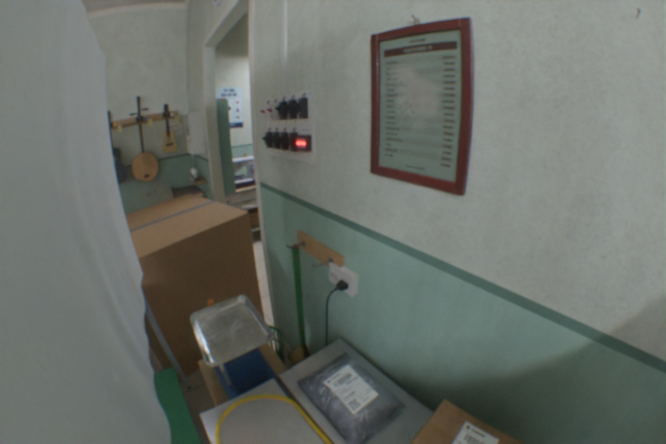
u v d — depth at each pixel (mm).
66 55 246
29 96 140
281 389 642
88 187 425
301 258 1054
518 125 321
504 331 402
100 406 183
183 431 793
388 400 550
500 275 402
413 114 484
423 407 550
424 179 495
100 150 579
